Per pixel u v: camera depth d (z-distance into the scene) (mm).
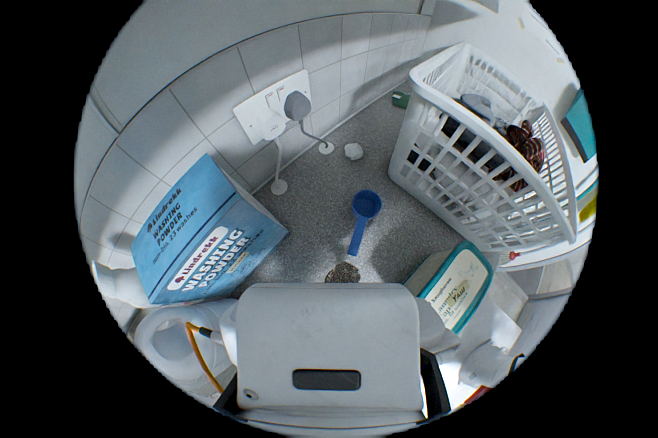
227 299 238
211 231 135
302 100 269
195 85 144
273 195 378
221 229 147
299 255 317
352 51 305
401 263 308
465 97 374
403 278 293
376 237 335
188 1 64
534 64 220
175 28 79
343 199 375
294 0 153
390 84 550
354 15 231
